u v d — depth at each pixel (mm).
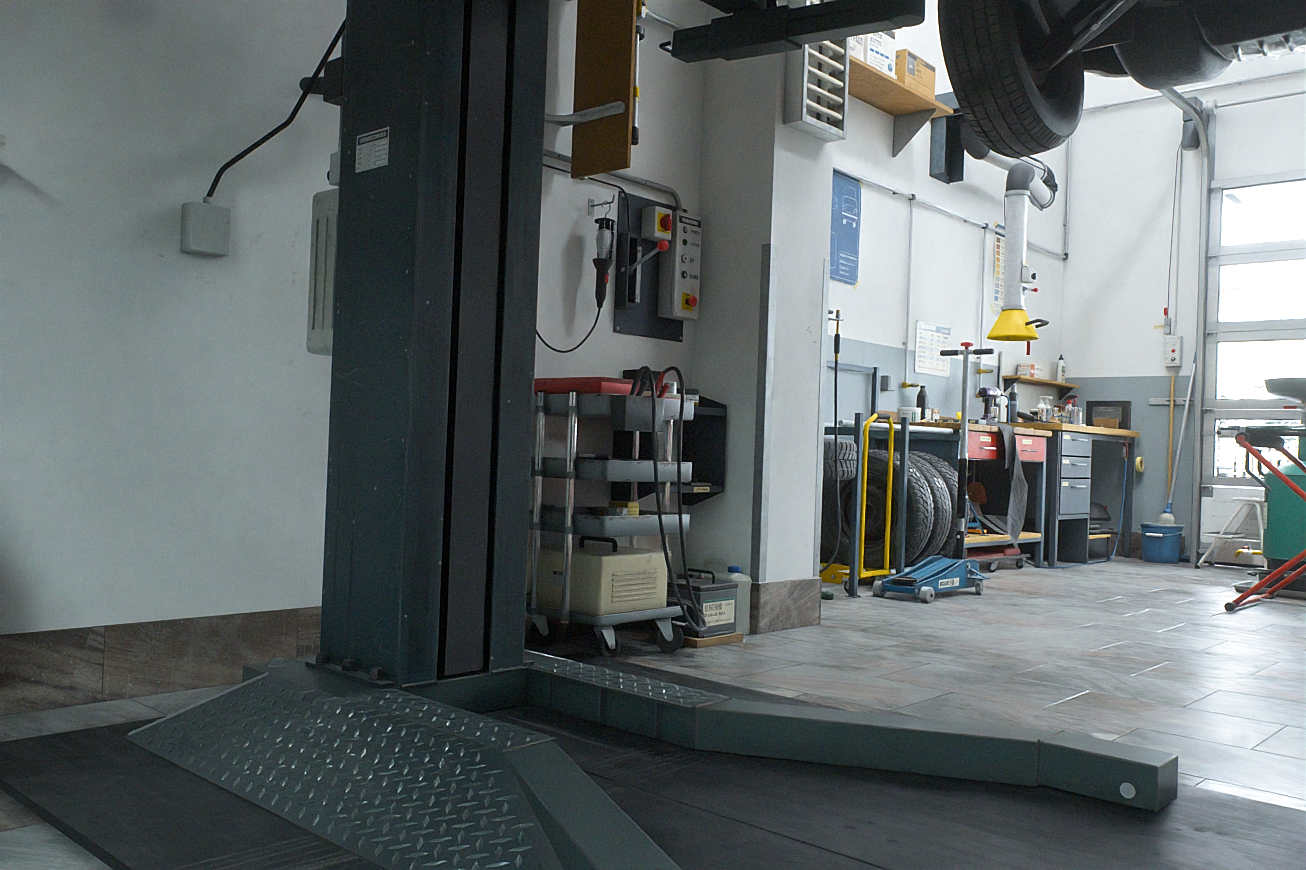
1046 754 2089
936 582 5073
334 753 1986
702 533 4093
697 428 4069
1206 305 7566
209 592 2778
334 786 1859
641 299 3935
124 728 2288
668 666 3259
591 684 2465
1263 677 3438
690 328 4146
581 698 2505
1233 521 7358
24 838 1711
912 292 6577
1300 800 2158
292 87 2922
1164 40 3311
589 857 1421
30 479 2466
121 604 2618
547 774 1772
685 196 4111
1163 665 3581
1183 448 7636
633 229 3898
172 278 2695
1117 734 2635
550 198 3610
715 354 4082
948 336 6909
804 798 1990
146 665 2655
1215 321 7476
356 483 2479
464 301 2463
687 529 3506
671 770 2134
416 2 2388
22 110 2441
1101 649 3850
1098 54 3849
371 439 2444
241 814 1797
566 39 3651
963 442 5415
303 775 1918
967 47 2876
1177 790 2126
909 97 6028
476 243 2485
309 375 2974
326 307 2723
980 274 7235
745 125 4025
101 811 1787
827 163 4185
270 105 2877
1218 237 7484
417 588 2380
